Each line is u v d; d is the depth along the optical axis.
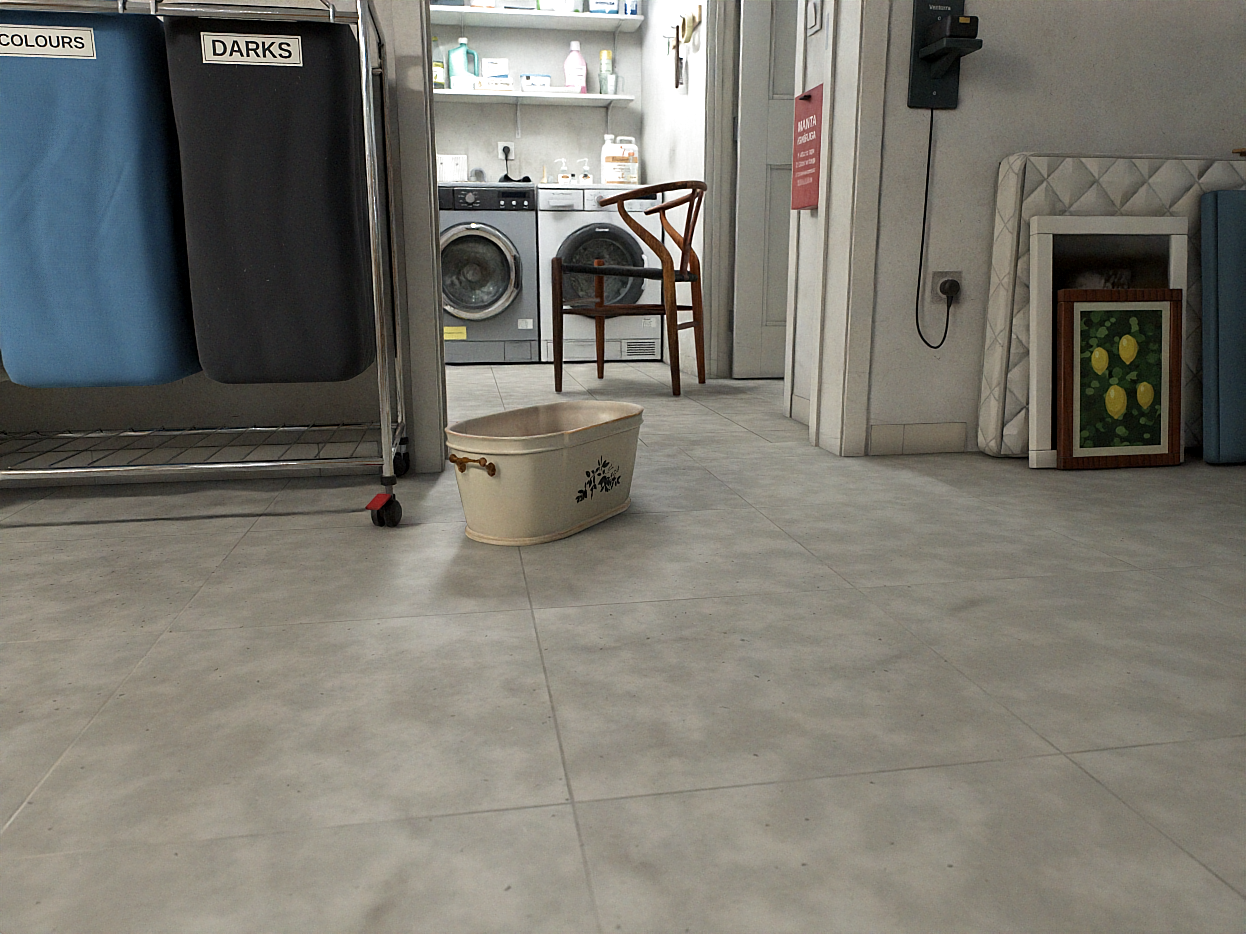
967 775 0.799
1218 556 1.414
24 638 1.105
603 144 4.856
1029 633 1.114
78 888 0.655
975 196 2.118
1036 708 0.922
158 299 1.501
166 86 1.526
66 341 1.481
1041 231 2.000
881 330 2.145
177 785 0.786
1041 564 1.377
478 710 0.920
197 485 1.904
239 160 1.469
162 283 1.506
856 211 2.066
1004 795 0.769
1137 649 1.066
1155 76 2.134
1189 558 1.404
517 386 3.564
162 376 1.532
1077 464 2.025
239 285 1.509
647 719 0.901
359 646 1.079
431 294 1.943
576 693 0.957
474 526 1.501
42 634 1.117
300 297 1.531
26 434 1.789
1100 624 1.142
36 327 1.467
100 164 1.441
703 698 0.945
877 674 1.001
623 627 1.135
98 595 1.252
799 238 2.663
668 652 1.060
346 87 1.506
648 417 2.790
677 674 1.002
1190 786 0.781
